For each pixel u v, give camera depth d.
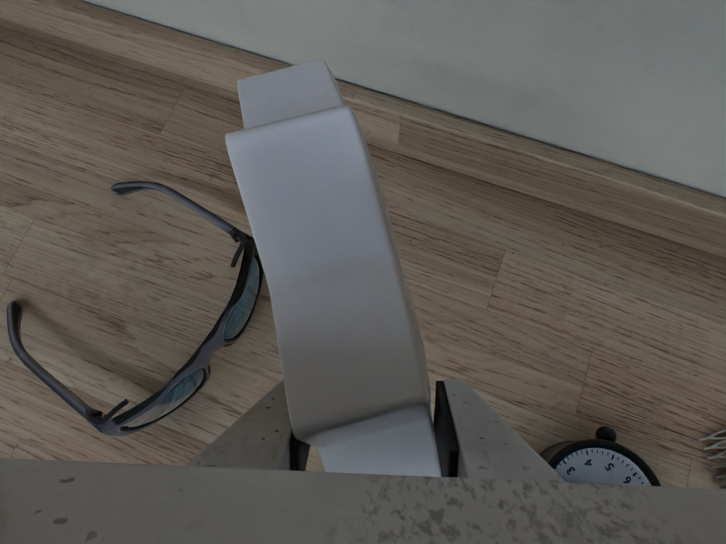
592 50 0.274
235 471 0.074
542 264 0.380
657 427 0.347
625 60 0.272
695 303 0.369
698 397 0.352
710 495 0.070
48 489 0.070
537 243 0.385
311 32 0.339
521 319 0.369
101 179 0.408
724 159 0.311
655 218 0.363
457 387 0.145
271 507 0.067
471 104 0.347
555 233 0.386
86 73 0.435
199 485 0.071
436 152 0.386
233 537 0.062
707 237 0.362
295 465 0.122
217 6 0.348
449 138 0.364
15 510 0.066
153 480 0.072
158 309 0.378
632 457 0.310
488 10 0.274
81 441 0.354
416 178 0.401
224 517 0.065
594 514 0.067
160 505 0.067
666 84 0.277
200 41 0.381
